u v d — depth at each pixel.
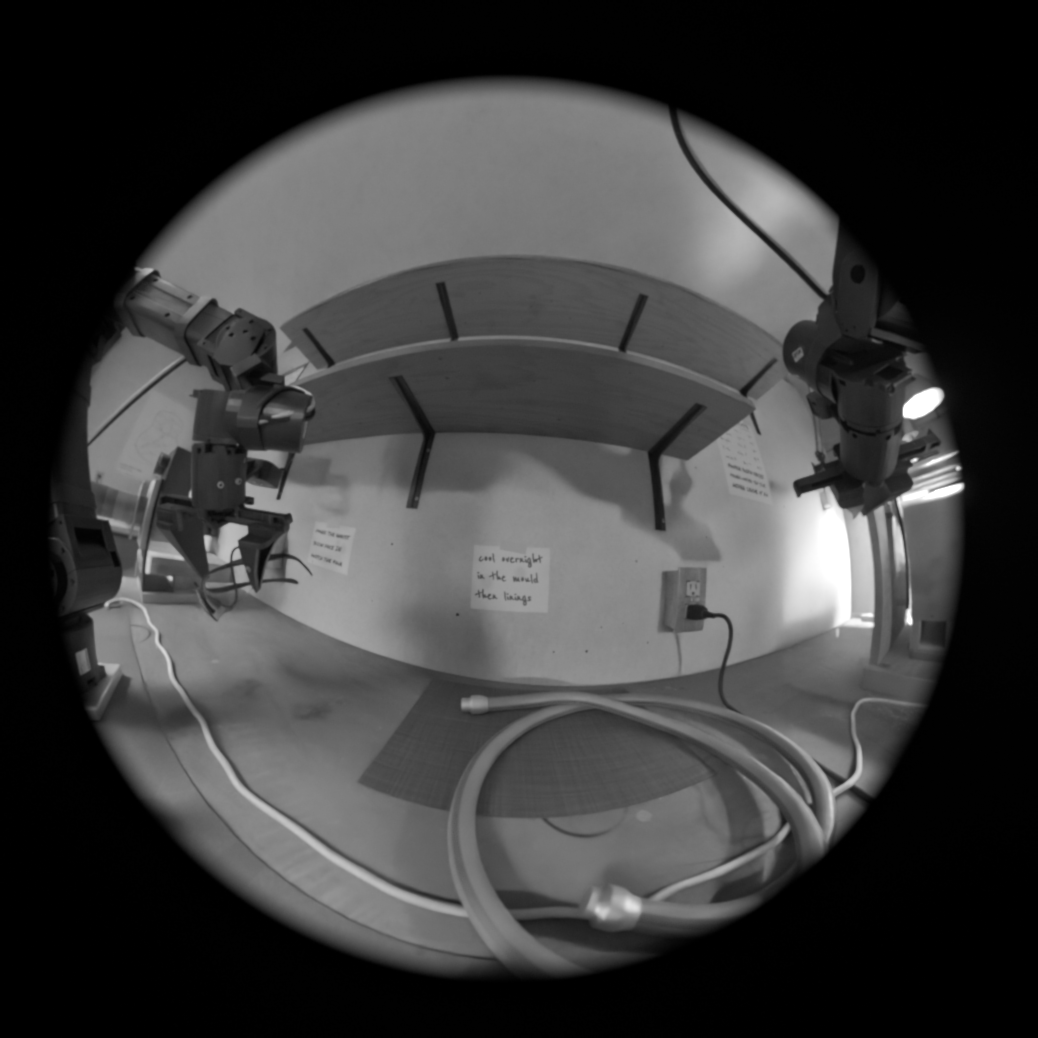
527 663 0.322
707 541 0.342
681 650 0.304
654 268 0.473
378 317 0.393
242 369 0.076
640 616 0.325
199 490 0.079
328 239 0.313
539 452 0.397
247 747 0.053
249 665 0.143
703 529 0.348
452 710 0.210
